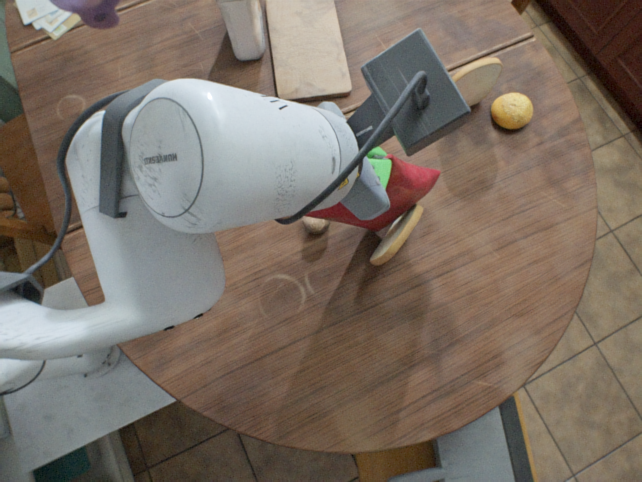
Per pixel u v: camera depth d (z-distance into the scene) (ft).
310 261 1.988
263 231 2.034
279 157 0.565
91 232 0.655
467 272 1.968
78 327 0.619
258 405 1.796
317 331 1.890
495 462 2.574
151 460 3.903
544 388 4.081
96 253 0.658
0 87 3.947
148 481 3.848
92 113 0.618
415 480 2.392
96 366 2.345
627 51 4.487
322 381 1.825
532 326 1.890
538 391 4.073
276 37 2.335
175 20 2.436
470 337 1.878
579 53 5.277
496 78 2.055
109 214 0.616
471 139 2.183
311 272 1.972
